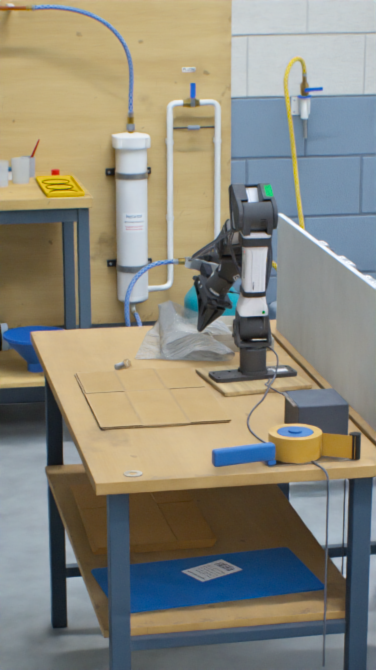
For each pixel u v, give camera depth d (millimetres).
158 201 6516
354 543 3563
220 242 4145
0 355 6412
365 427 3722
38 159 6377
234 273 4202
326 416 3626
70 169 6413
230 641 3597
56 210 5907
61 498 4300
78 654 4532
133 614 3630
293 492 5720
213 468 3464
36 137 6351
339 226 6709
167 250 6539
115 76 6341
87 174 6431
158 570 3848
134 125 6324
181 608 3660
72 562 5136
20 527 5409
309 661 4495
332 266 3946
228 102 6454
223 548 3985
